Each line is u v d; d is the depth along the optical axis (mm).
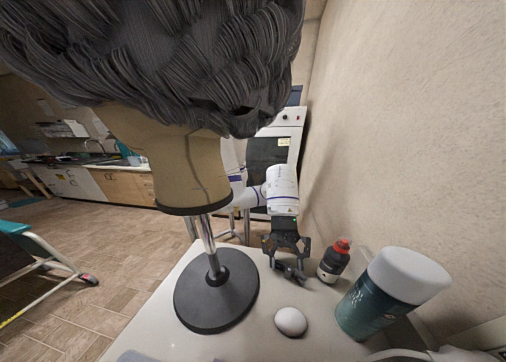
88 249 1385
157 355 224
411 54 265
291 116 1082
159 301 297
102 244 1447
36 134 2541
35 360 696
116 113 107
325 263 304
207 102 88
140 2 57
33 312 888
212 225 1729
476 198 161
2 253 684
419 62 247
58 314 876
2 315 876
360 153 399
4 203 2167
